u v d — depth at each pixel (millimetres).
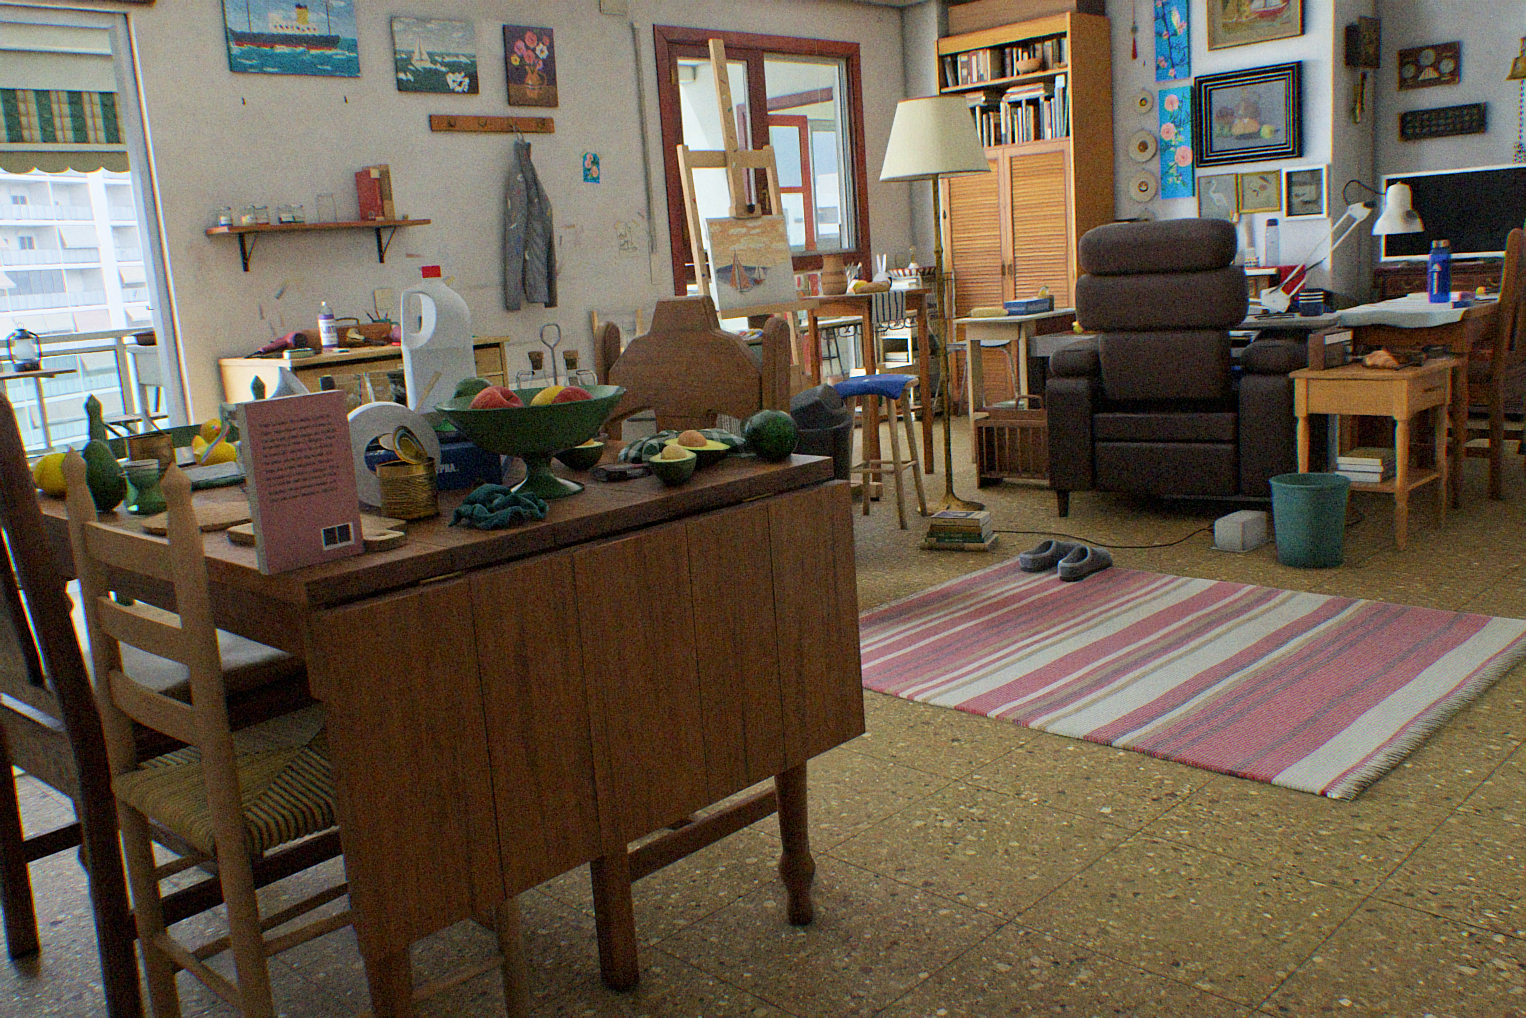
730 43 7004
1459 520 4508
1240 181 7048
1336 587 3811
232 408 2043
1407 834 2281
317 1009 1977
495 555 1587
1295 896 2101
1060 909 2113
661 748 1757
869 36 7797
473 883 1562
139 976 2110
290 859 2082
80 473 1699
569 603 1629
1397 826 2313
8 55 6733
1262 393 4514
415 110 5749
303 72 5362
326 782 1677
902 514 4973
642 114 6639
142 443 2262
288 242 5393
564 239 6362
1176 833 2347
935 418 8036
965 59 7704
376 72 5606
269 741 1826
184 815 1611
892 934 2073
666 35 6691
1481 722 2748
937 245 5093
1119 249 4562
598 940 1973
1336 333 4304
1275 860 2223
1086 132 7328
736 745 1858
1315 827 2332
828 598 1972
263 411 1440
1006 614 3760
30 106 6848
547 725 1620
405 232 5762
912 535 4880
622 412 2377
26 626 1920
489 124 5999
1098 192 7465
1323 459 5056
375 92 5610
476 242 6018
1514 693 2896
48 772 1989
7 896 2180
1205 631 3474
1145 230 4517
